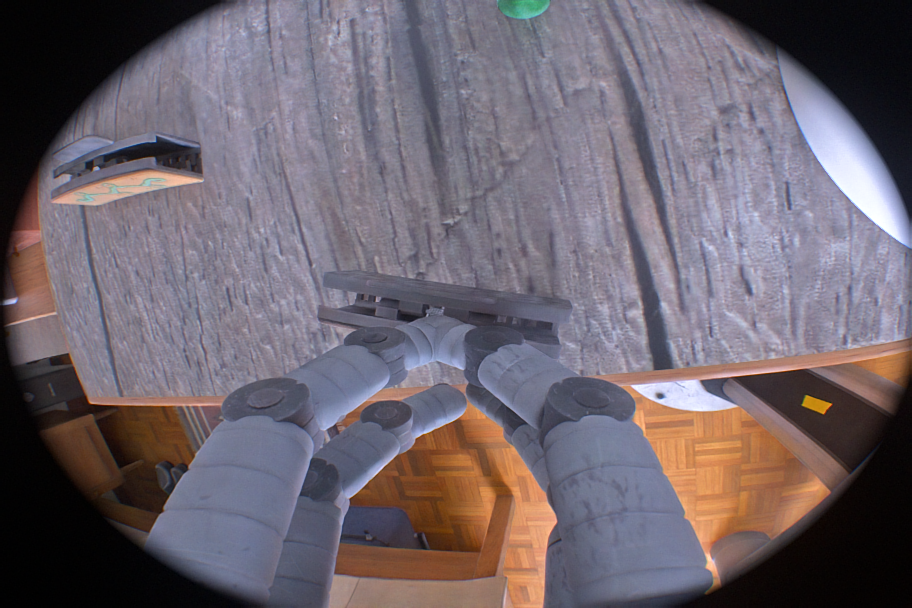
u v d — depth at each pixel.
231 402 0.075
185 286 0.207
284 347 0.199
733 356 0.152
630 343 0.161
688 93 0.138
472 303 0.136
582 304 0.162
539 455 0.106
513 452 1.160
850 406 0.484
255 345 0.203
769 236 0.141
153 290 0.213
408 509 1.288
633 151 0.147
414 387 0.188
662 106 0.141
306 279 0.188
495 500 1.167
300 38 0.167
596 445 0.064
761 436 0.990
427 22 0.153
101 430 1.622
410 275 0.176
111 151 0.162
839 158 0.115
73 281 0.230
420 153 0.165
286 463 0.064
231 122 0.182
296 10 0.164
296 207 0.183
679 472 1.059
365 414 0.120
